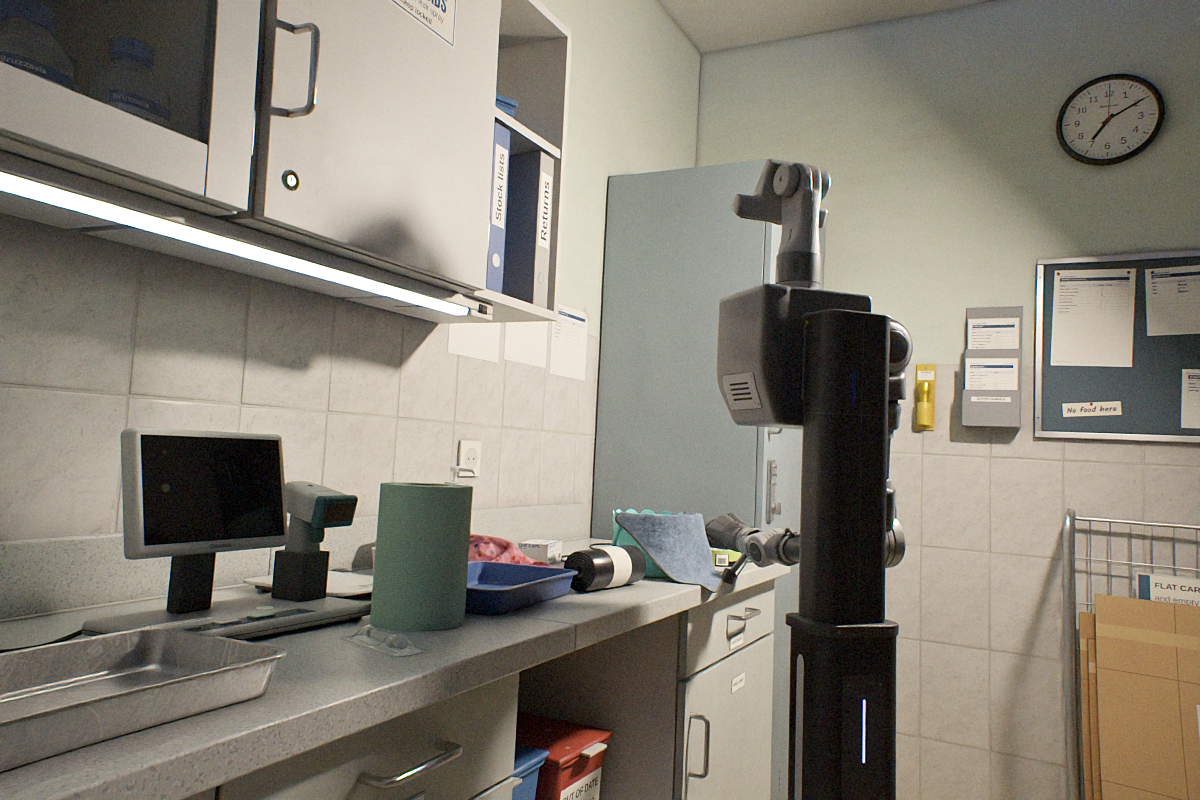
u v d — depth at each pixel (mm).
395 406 1909
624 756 1857
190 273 1465
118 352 1357
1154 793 2597
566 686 1929
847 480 1339
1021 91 3007
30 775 682
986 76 3058
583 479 2677
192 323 1468
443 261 1482
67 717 716
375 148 1336
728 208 2614
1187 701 2592
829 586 1321
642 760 1839
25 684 876
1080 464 2830
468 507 1275
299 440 1671
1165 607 2642
